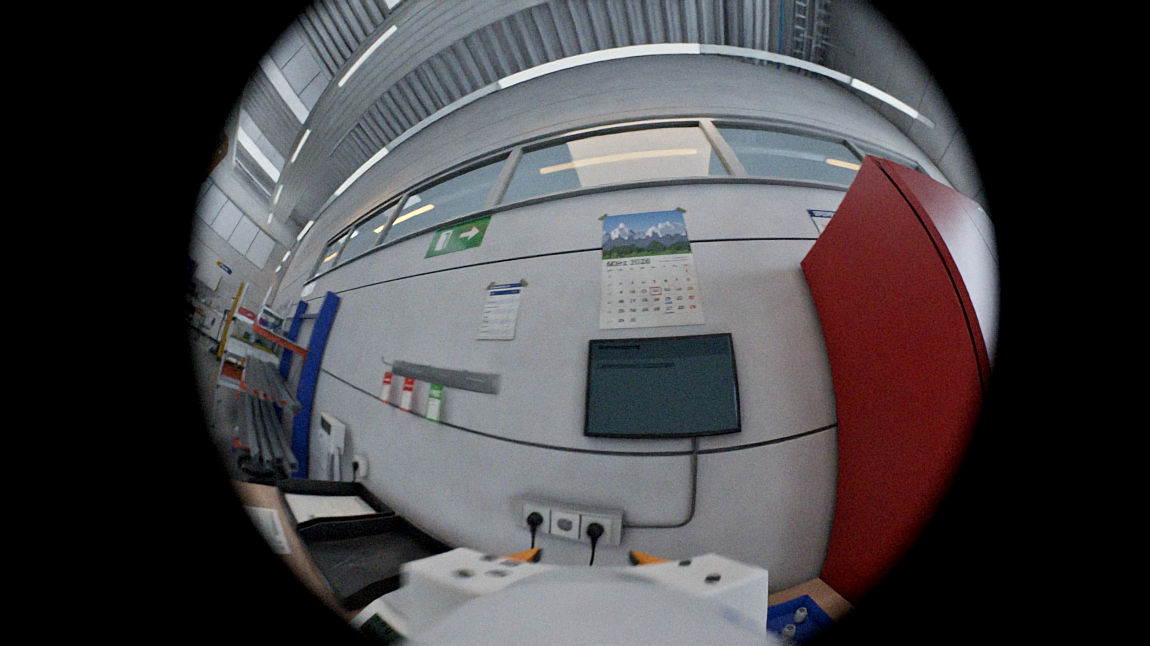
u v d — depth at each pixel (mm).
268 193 2817
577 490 487
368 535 256
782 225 696
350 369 865
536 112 1754
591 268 787
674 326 635
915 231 157
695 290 667
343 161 3554
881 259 260
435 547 340
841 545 159
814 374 466
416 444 617
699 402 501
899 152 719
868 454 226
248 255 2497
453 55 2326
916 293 169
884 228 238
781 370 503
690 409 499
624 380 569
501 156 1527
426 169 1825
